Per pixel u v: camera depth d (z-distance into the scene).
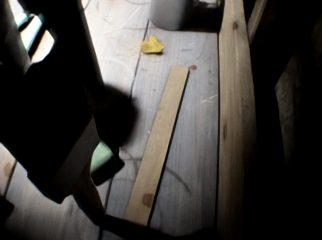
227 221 0.264
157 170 0.329
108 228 0.292
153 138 0.351
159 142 0.349
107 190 0.316
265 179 0.397
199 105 0.389
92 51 0.096
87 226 0.291
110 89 0.393
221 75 0.412
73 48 0.091
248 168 0.248
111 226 0.294
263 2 0.296
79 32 0.084
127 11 0.494
